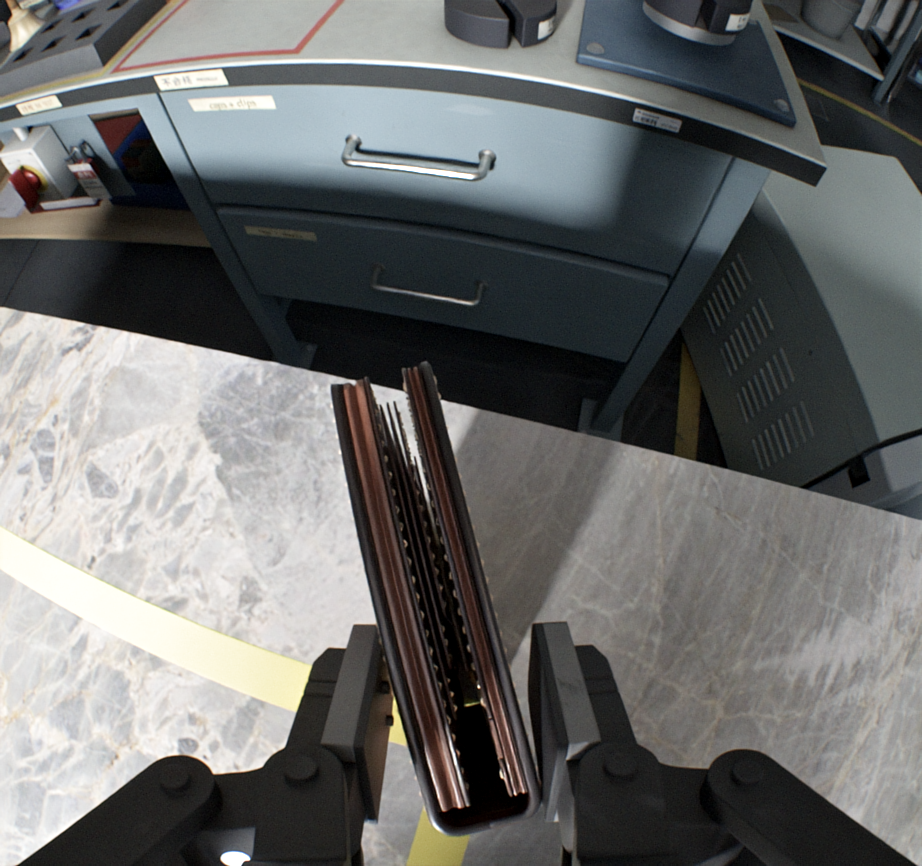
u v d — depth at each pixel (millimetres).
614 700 89
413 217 638
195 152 577
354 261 750
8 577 282
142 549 290
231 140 552
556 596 281
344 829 59
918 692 245
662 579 282
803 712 251
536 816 241
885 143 1536
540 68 398
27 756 241
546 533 292
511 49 410
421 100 466
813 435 775
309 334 1225
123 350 335
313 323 1234
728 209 507
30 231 1144
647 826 57
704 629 272
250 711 261
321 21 438
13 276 1343
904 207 771
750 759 63
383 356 1202
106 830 51
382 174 576
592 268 649
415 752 89
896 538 282
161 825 54
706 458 1115
